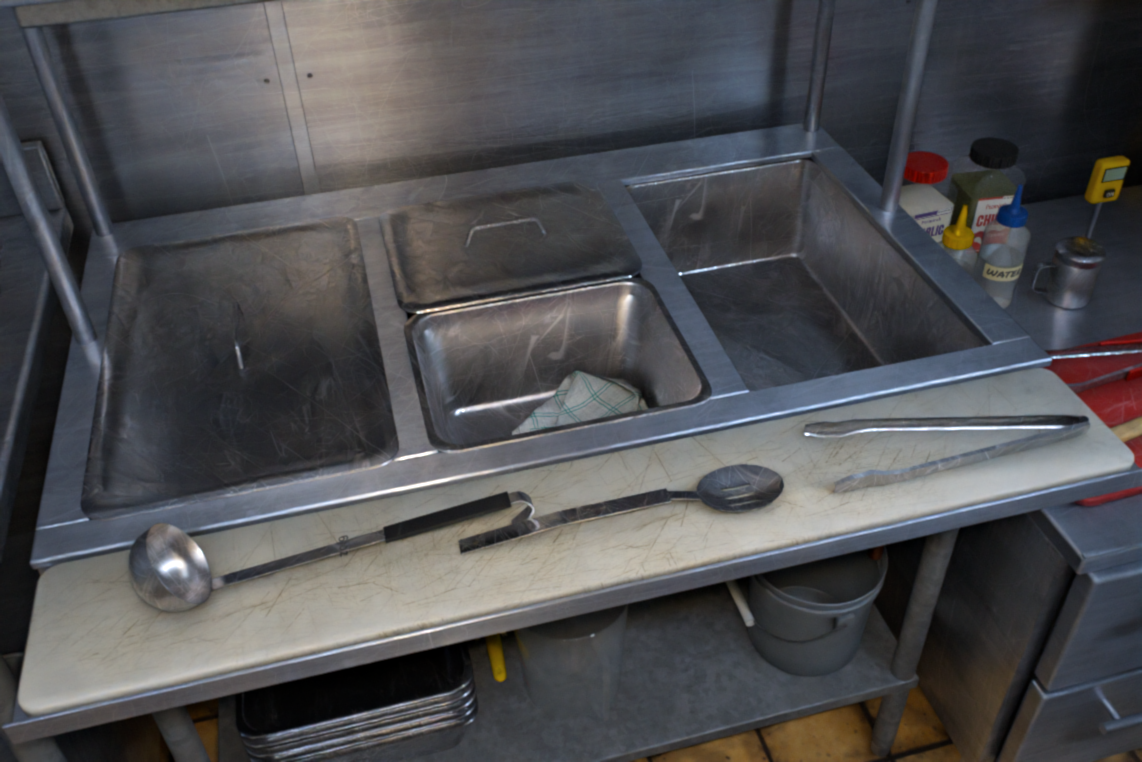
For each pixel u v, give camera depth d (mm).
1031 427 1127
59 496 1076
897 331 1457
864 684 1648
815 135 1660
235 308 1269
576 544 1014
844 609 1538
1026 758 1559
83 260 1574
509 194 1523
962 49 1745
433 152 1613
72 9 1095
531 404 1393
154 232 1477
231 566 1002
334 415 1157
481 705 1635
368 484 1079
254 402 1177
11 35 1359
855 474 1049
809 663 1632
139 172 1514
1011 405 1156
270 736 1412
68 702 891
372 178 1614
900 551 1752
